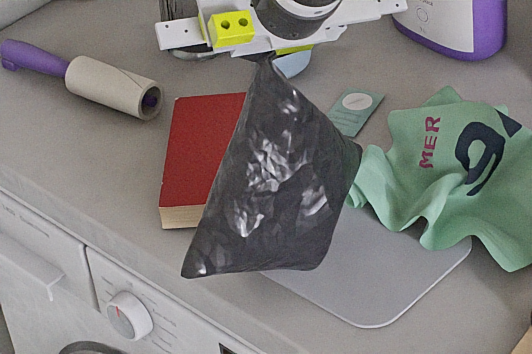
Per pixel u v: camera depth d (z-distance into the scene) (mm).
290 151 1320
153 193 1527
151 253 1460
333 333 1355
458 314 1357
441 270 1396
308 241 1369
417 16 1647
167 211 1466
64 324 1774
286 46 1202
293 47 1209
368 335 1349
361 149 1429
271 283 1411
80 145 1599
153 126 1611
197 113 1576
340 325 1361
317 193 1353
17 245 1723
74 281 1673
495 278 1387
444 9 1608
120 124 1620
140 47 1725
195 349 1550
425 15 1636
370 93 1610
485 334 1335
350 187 1395
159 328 1584
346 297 1382
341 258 1422
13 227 1714
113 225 1496
